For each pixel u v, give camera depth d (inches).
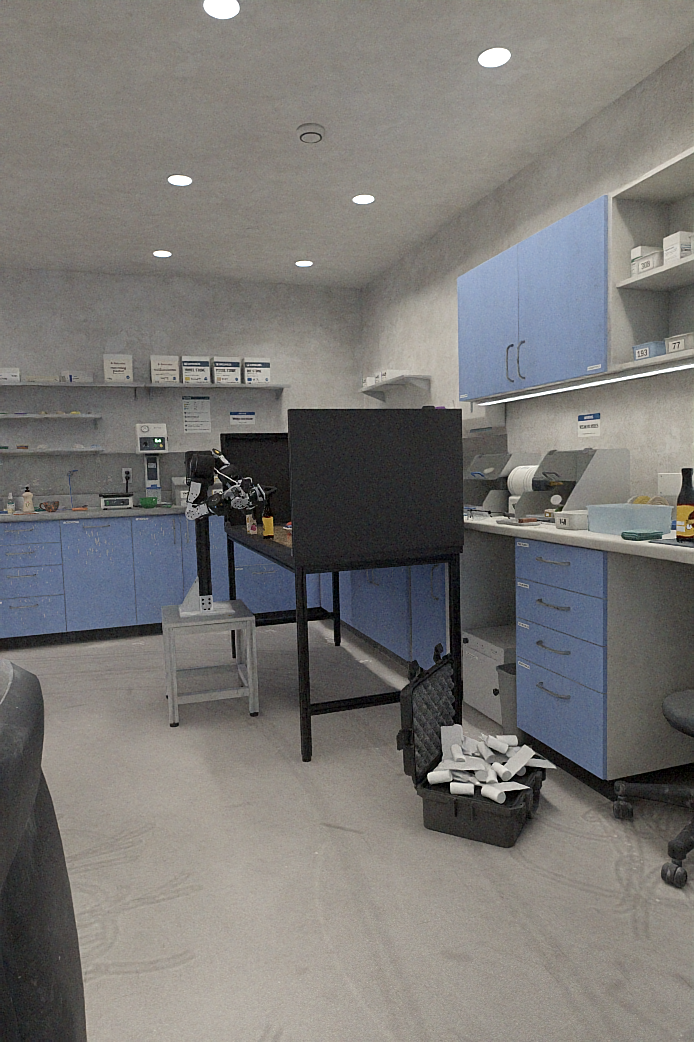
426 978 60.11
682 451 102.49
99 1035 55.05
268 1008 57.29
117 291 200.79
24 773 19.52
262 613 199.24
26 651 176.68
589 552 87.48
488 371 130.18
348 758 105.96
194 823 87.77
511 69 102.04
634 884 72.49
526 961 61.79
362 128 118.50
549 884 72.93
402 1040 53.70
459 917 68.06
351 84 104.76
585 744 90.36
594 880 73.39
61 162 127.95
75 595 179.65
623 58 100.09
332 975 60.80
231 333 212.26
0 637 174.53
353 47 95.54
